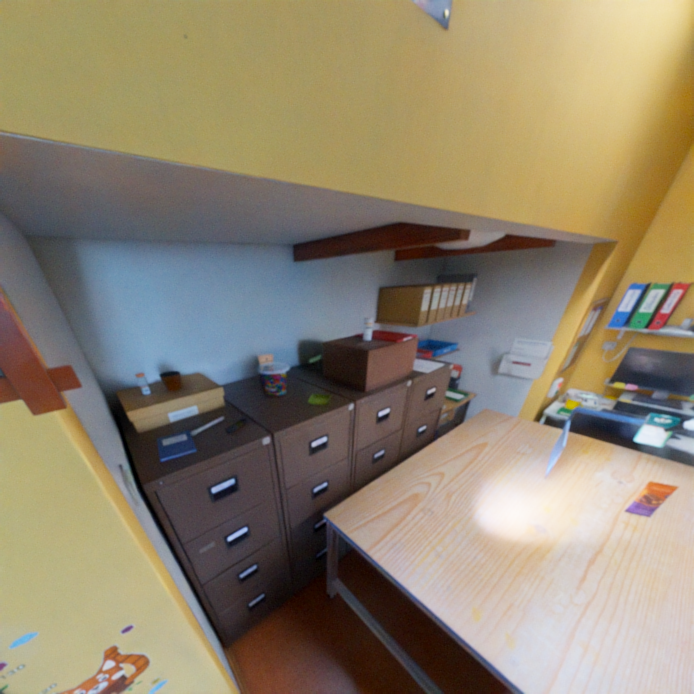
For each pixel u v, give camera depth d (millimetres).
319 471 1207
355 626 1401
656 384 1888
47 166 269
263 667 1269
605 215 1160
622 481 1272
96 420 563
